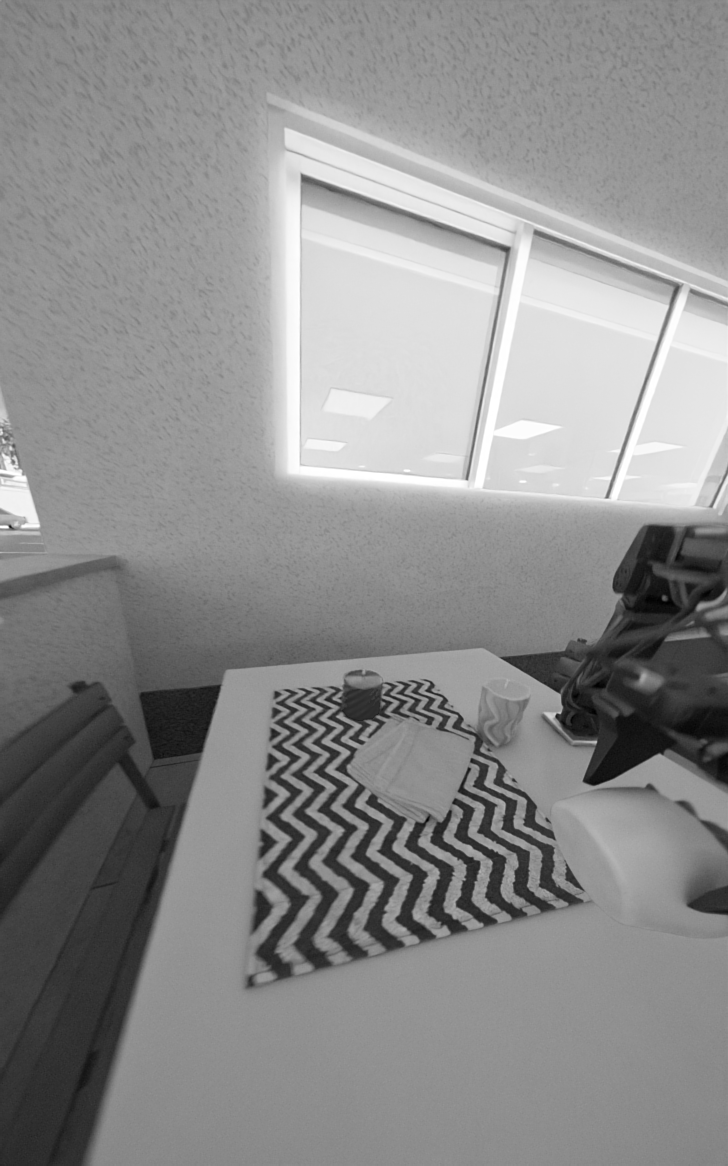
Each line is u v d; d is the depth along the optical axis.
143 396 0.794
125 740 0.558
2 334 0.692
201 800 0.375
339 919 0.265
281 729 0.503
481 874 0.304
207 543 0.958
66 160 0.632
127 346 0.753
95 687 0.514
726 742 0.168
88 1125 0.290
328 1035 0.207
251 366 0.832
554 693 0.656
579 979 0.238
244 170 0.702
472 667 0.763
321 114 0.704
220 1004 0.218
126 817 0.939
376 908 0.274
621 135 0.872
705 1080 0.196
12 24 0.562
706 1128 0.180
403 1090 0.188
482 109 0.774
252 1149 0.168
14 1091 0.489
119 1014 0.356
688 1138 0.177
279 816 0.355
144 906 0.727
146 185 0.672
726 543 0.250
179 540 0.934
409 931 0.259
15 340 0.700
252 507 0.956
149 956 0.241
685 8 0.811
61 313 0.705
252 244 0.749
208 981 0.229
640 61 0.825
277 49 0.654
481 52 0.738
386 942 0.252
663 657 1.843
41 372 0.730
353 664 0.753
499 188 0.840
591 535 1.367
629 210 0.945
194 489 0.898
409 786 0.394
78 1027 0.346
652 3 0.789
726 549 0.249
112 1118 0.176
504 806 0.380
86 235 0.674
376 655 1.284
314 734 0.495
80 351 0.735
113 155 0.645
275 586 1.065
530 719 0.562
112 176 0.655
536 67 0.773
